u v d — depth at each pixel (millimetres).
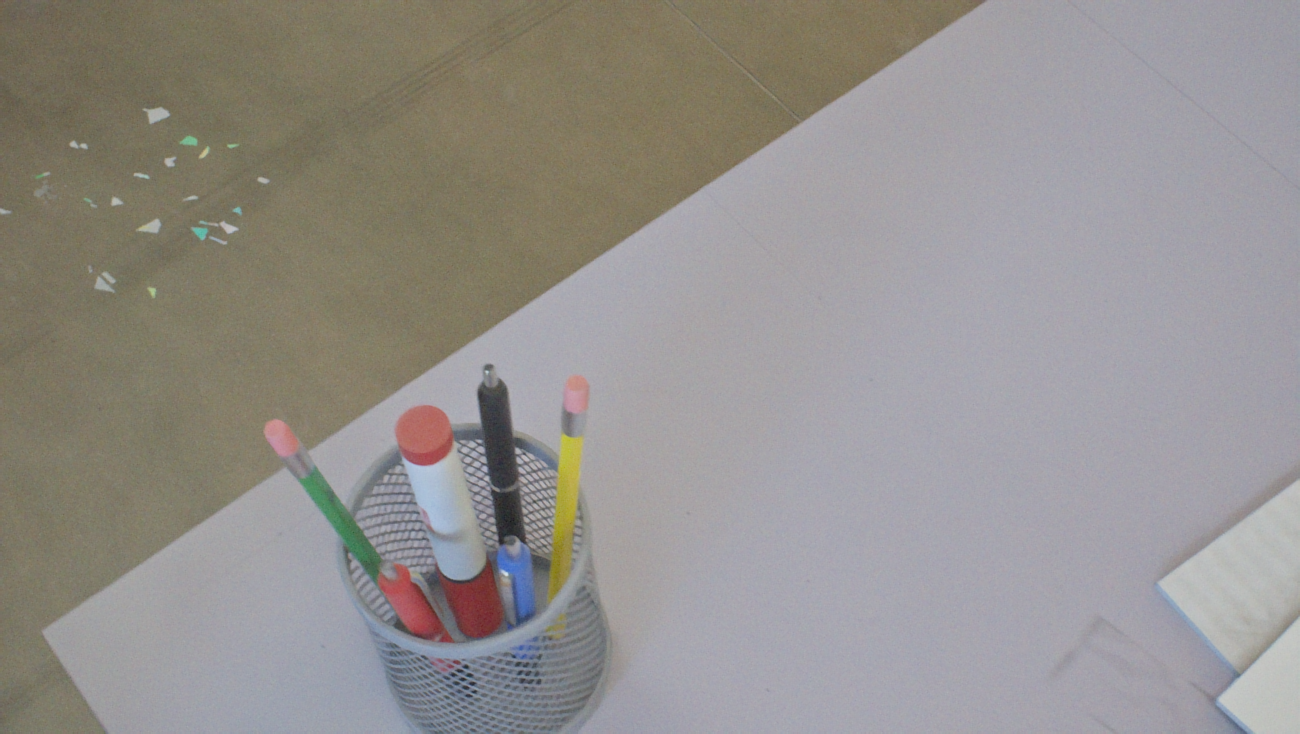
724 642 692
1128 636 685
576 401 549
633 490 728
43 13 2125
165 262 1924
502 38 2064
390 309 1879
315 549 721
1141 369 745
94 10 2122
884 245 784
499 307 1874
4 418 1833
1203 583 690
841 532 714
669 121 1989
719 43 2044
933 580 701
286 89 2041
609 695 683
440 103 2019
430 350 1850
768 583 704
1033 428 734
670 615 699
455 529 622
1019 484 721
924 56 837
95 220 1959
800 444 735
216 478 1785
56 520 1768
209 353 1862
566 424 560
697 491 726
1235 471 719
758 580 705
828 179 803
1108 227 783
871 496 721
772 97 2004
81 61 2081
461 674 608
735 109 1994
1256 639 677
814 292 773
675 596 703
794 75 2015
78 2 2131
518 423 746
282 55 2068
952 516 715
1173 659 679
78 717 1659
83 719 1658
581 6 2084
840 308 768
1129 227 783
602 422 745
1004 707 673
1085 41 838
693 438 739
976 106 821
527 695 681
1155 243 778
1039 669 680
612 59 2040
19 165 2005
